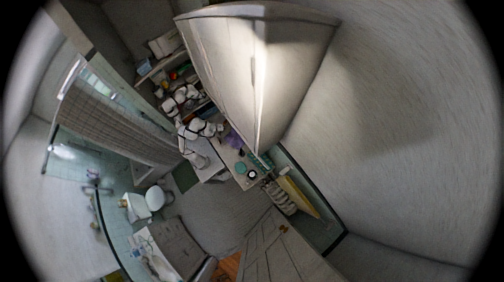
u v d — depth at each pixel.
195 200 1.611
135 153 0.892
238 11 0.060
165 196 1.285
